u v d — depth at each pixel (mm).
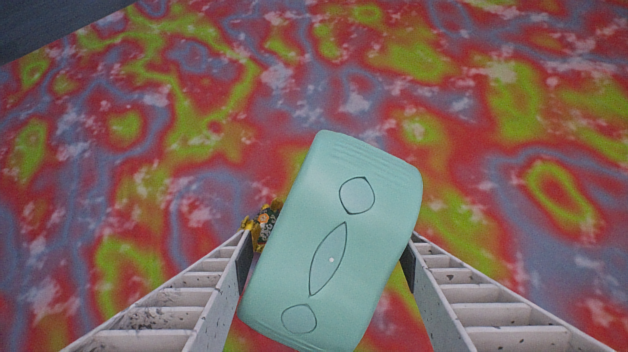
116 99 689
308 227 134
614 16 628
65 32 2396
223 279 117
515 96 569
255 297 136
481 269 444
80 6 2535
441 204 494
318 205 133
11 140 670
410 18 695
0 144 668
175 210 545
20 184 612
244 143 593
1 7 2673
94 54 770
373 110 593
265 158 572
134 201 564
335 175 135
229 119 624
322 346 140
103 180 593
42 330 478
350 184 134
